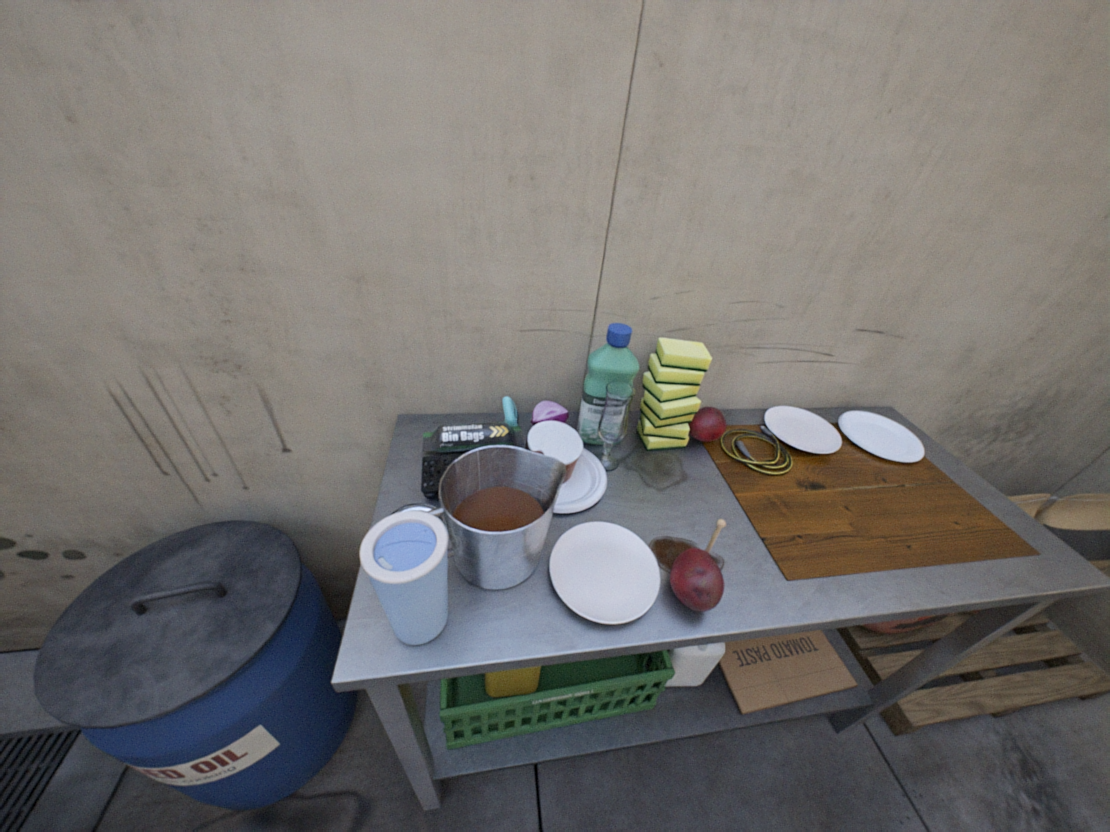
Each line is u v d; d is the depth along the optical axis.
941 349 1.029
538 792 1.085
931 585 0.675
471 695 1.022
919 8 0.605
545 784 1.077
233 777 0.827
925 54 0.641
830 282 0.863
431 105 0.587
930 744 1.235
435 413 0.911
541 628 0.559
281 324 0.741
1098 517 1.231
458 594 0.585
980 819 1.109
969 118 0.708
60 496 0.892
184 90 0.538
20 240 0.608
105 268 0.647
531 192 0.674
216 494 0.955
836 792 1.123
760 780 1.128
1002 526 0.794
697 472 0.831
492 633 0.548
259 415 0.847
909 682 1.014
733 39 0.594
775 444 0.905
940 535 0.760
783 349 0.952
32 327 0.682
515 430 0.841
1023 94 0.698
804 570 0.671
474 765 0.924
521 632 0.553
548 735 0.980
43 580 1.037
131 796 0.985
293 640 0.813
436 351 0.820
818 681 1.124
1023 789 1.170
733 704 1.071
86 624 0.722
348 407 0.868
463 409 0.916
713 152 0.679
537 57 0.573
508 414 0.841
